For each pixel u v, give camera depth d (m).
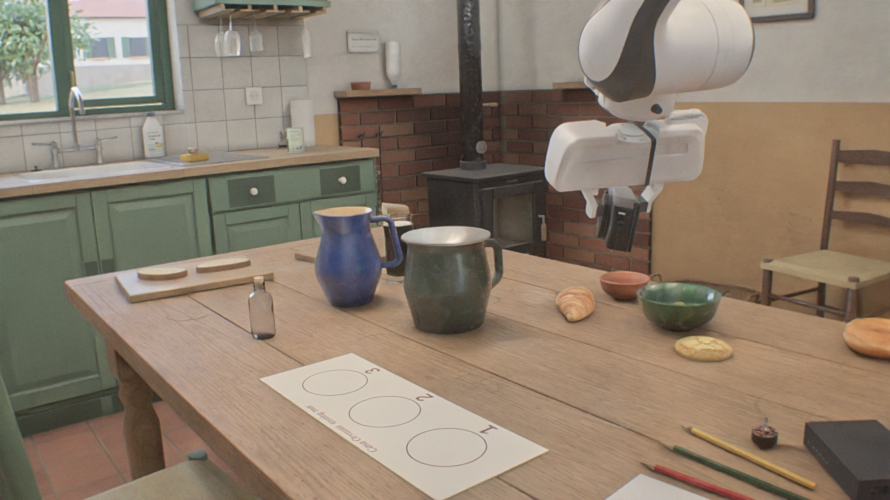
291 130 3.124
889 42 2.636
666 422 0.809
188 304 1.370
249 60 3.422
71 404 2.544
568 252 4.122
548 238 4.240
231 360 1.066
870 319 1.003
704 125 0.875
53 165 2.896
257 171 2.890
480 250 1.139
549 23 4.020
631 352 1.031
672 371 0.954
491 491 0.687
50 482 2.146
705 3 0.686
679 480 0.687
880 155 2.642
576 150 0.830
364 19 3.782
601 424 0.815
